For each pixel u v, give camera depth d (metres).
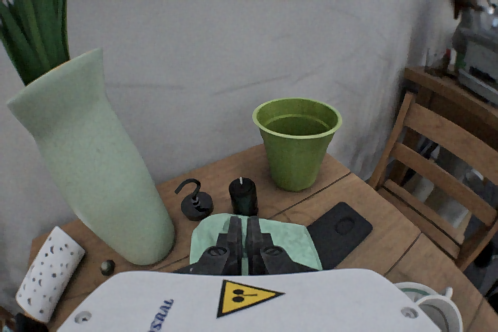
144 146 0.325
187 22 0.248
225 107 0.361
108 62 0.224
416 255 0.201
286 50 0.350
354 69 0.460
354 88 0.500
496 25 0.190
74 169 0.124
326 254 0.224
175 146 0.355
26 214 0.242
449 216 0.632
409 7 0.421
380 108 0.623
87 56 0.103
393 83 0.587
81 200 0.137
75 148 0.119
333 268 0.213
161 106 0.304
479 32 0.276
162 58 0.263
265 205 0.298
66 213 0.298
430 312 0.118
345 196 0.294
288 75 0.384
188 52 0.276
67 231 0.270
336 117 0.260
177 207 0.306
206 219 0.209
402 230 0.234
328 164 0.352
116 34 0.209
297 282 0.056
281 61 0.359
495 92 0.295
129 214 0.171
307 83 0.417
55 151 0.111
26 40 0.068
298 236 0.245
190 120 0.342
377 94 0.570
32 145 0.208
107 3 0.176
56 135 0.106
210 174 0.358
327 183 0.318
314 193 0.307
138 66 0.251
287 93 0.408
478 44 0.289
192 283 0.055
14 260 0.248
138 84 0.266
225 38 0.289
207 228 0.193
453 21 0.624
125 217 0.169
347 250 0.224
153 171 0.359
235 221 0.123
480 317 0.097
